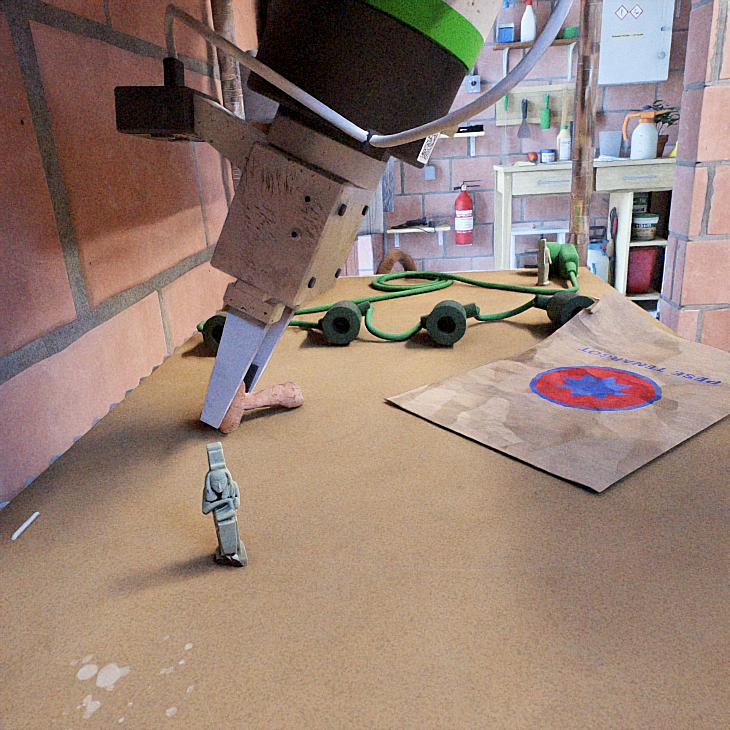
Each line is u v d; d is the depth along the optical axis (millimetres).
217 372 355
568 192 3456
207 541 274
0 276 355
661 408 370
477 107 231
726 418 357
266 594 239
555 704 186
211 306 724
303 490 309
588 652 203
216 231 751
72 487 326
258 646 214
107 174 482
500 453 333
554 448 332
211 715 189
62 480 334
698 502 280
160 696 197
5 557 271
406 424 374
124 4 524
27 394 375
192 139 356
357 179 317
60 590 248
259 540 272
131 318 517
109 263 481
